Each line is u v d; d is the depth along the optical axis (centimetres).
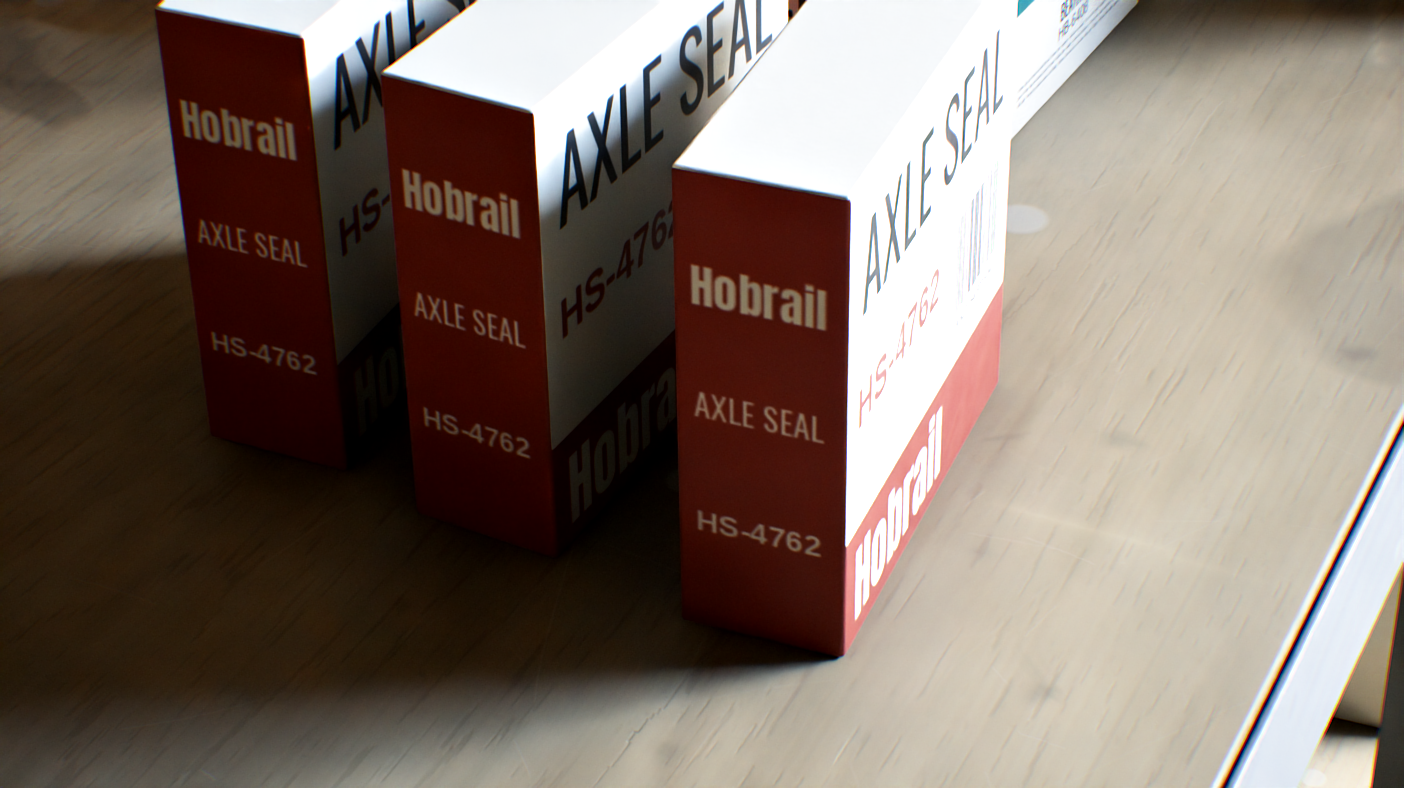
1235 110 65.4
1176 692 48.9
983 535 52.5
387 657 50.0
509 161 47.9
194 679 49.6
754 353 46.9
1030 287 59.4
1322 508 53.0
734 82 53.5
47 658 50.1
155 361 57.7
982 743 47.9
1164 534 52.5
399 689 49.3
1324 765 110.8
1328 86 66.2
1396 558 57.5
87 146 64.9
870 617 50.7
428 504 53.1
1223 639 50.0
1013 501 53.4
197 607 51.2
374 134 52.5
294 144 50.7
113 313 59.2
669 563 52.0
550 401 50.3
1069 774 47.2
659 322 53.3
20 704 49.1
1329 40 68.1
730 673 49.5
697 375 47.6
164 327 58.7
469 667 49.7
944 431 53.2
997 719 48.4
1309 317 58.3
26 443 55.4
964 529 52.7
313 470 54.5
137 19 70.0
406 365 51.5
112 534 53.0
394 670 49.7
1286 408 55.7
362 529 53.0
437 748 48.0
